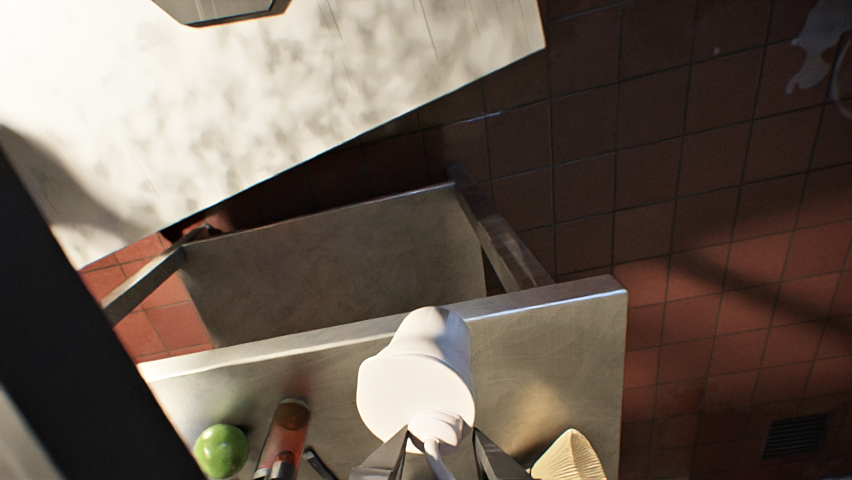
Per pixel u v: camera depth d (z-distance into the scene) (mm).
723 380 1460
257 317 1161
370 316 1150
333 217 1020
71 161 484
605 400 445
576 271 1281
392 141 1118
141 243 1275
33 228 64
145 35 423
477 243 1042
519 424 464
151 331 1427
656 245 1235
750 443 1596
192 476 71
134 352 1471
